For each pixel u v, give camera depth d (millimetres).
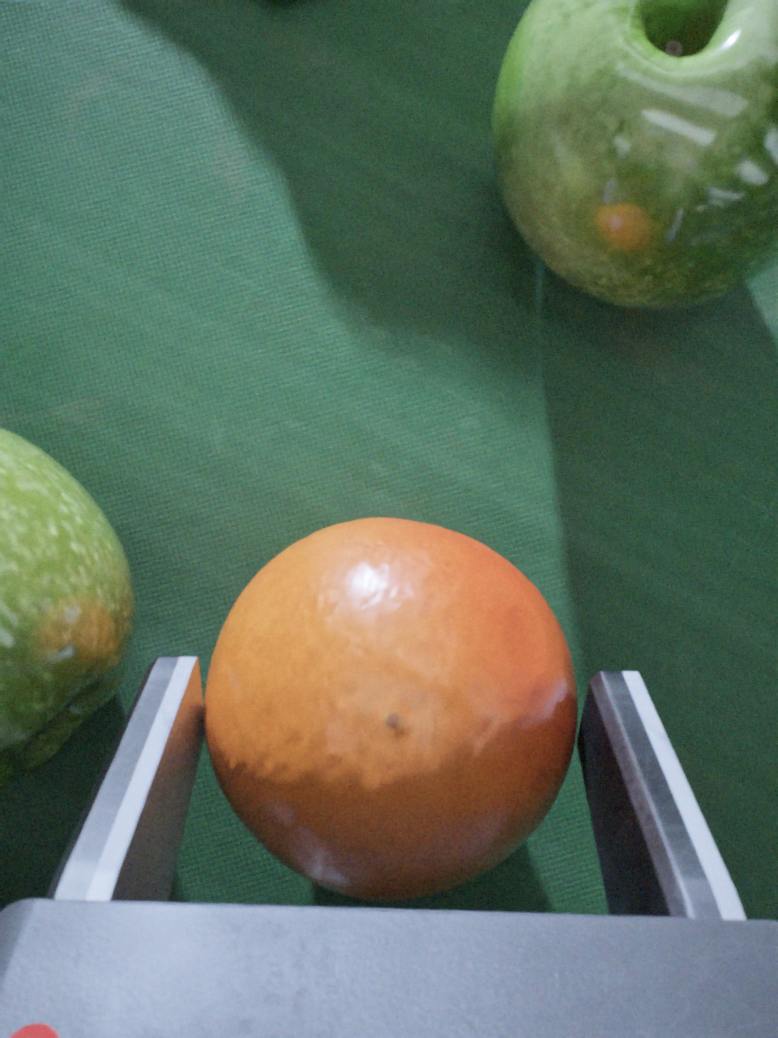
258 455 212
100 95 218
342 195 217
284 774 138
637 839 127
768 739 209
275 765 138
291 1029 85
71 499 166
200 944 92
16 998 87
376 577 144
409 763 133
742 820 208
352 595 142
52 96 218
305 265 216
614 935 95
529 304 216
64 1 220
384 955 92
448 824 137
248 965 90
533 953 93
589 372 215
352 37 220
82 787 206
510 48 168
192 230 216
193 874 205
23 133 217
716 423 215
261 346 214
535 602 156
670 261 162
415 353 215
